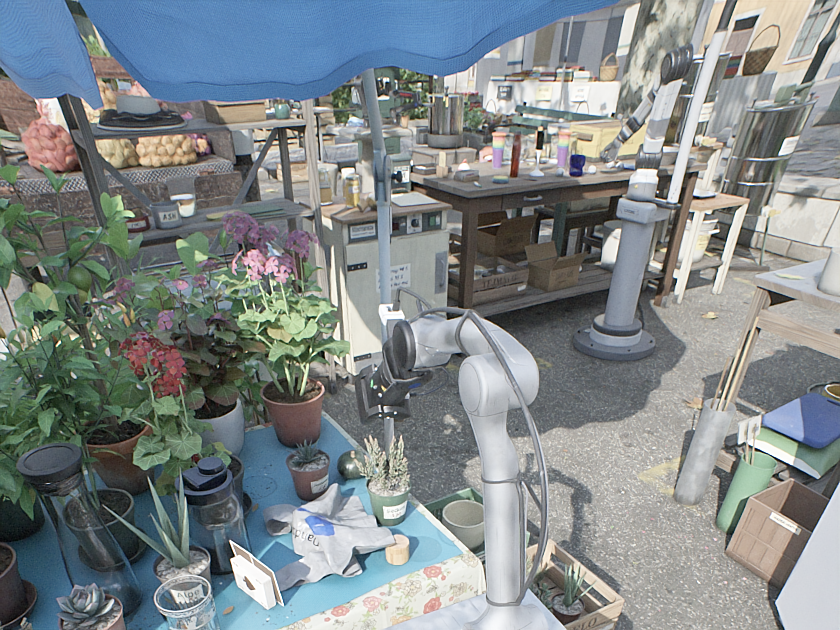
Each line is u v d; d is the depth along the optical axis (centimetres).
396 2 66.0
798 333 203.0
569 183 328.8
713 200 404.4
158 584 109.6
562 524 244.2
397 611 109.7
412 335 84.4
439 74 70.2
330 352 125.5
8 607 99.6
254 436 148.3
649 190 315.4
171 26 63.6
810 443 222.4
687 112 388.8
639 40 497.8
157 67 66.0
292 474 124.5
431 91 824.2
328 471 136.9
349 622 105.0
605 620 162.7
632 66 507.1
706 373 346.8
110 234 133.7
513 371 67.5
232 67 66.5
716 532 239.9
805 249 508.2
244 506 126.4
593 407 316.9
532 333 391.1
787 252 522.3
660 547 233.2
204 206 401.7
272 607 105.1
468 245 323.5
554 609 165.9
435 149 371.5
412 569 112.2
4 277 94.7
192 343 122.2
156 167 389.7
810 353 369.8
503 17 69.1
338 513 124.2
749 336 218.2
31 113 480.2
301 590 108.2
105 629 90.4
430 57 69.0
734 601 211.6
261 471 136.9
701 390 330.9
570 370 350.1
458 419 308.9
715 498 256.7
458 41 68.7
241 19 64.1
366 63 70.6
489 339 68.2
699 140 397.0
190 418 115.2
